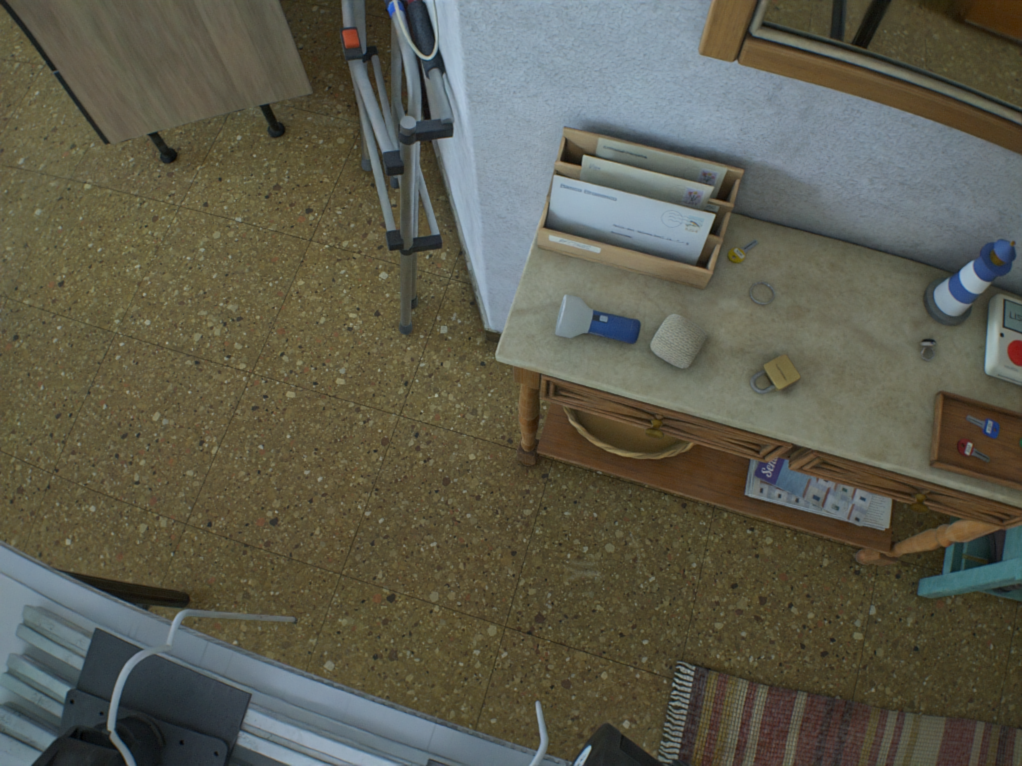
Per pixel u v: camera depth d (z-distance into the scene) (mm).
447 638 1645
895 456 962
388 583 1685
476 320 1902
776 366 987
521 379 1138
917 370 1002
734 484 1555
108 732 639
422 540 1716
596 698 1601
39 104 2170
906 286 1045
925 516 1725
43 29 1469
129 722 686
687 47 831
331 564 1700
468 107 1048
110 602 820
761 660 1624
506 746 783
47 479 1768
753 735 1567
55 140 2116
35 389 1847
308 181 2046
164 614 1663
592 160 976
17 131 2137
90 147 2100
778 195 1027
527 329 1026
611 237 1032
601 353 1014
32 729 728
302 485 1762
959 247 1001
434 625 1654
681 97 907
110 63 1642
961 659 1610
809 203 1022
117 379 1855
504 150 1117
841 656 1623
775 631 1644
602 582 1682
